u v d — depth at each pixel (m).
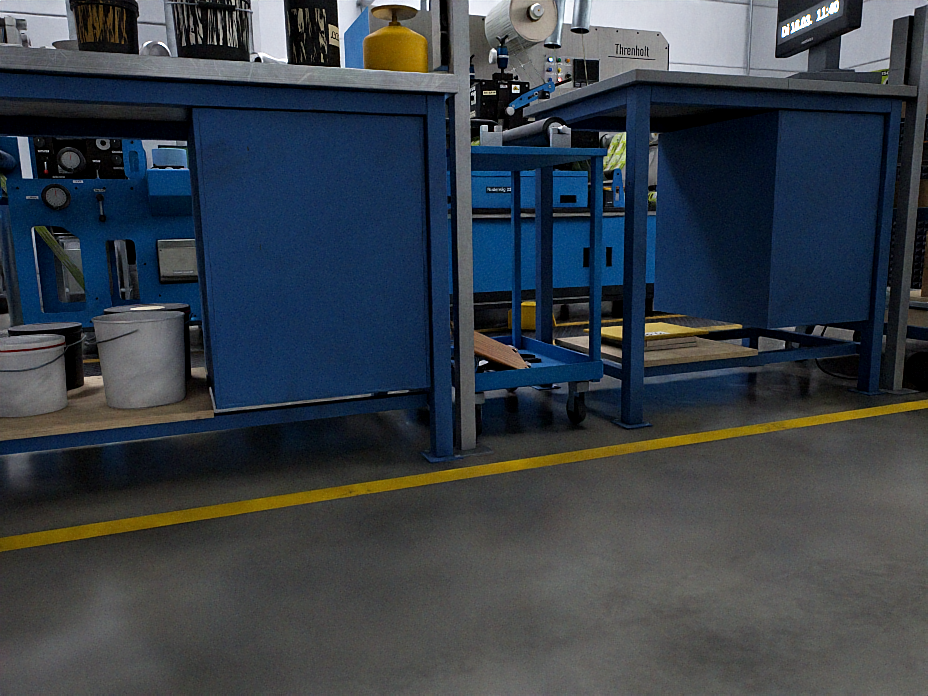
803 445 1.838
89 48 1.411
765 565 1.207
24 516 1.479
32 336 1.682
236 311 1.565
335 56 1.591
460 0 1.655
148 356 1.607
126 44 1.434
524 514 1.434
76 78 1.381
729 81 1.945
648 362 2.071
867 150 2.216
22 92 1.353
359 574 1.201
